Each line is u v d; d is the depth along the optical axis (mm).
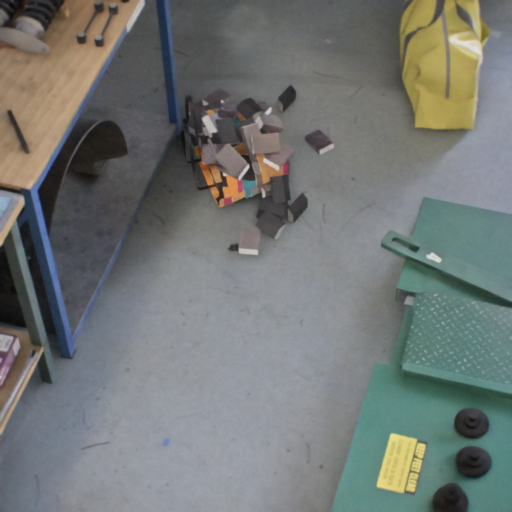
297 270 4552
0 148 3782
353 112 5089
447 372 4075
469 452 3873
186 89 5210
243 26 5466
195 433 4110
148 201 4798
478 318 4225
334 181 4839
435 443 3943
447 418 4002
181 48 5382
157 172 4854
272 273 4546
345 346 4323
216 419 4143
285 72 5261
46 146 3782
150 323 4413
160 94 5194
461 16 4916
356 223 4694
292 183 4839
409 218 4702
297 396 4194
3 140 3804
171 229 4701
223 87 5211
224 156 4573
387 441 3953
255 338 4357
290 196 4794
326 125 5044
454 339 4171
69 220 4644
